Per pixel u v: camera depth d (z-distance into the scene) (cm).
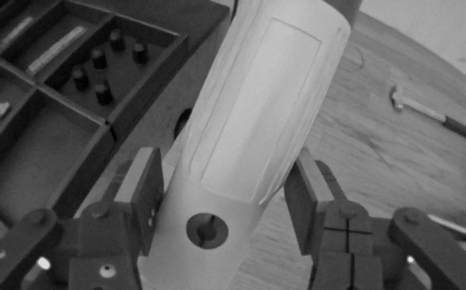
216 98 9.1
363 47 42.2
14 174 31.1
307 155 10.4
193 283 9.5
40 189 31.0
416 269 24.2
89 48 42.2
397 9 46.1
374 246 6.7
